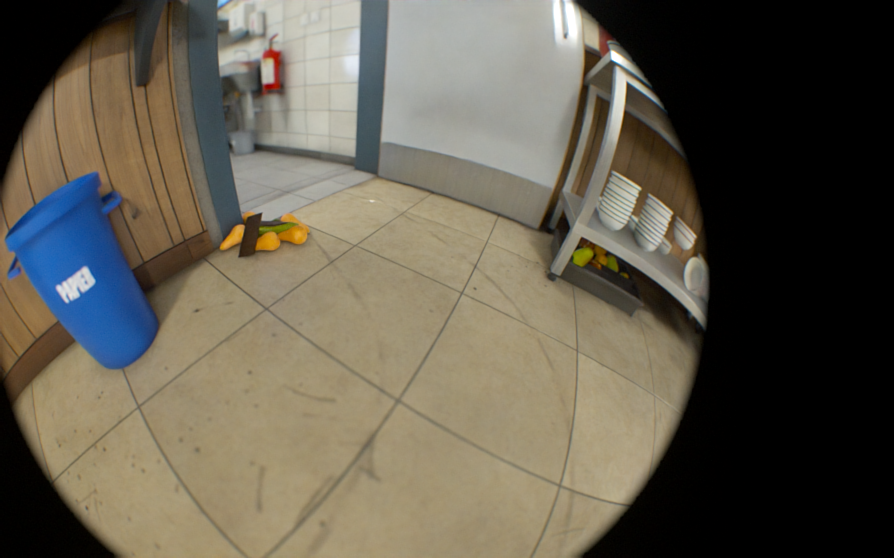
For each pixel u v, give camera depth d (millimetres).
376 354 539
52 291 262
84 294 321
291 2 1140
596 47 413
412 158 1310
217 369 488
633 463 228
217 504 282
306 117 1726
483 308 652
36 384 321
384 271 768
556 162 844
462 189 1228
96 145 373
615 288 614
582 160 817
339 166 1716
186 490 289
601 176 481
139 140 469
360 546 252
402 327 599
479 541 236
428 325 605
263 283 711
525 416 406
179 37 386
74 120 284
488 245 923
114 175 454
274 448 375
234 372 487
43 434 229
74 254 285
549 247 953
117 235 527
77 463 236
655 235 449
